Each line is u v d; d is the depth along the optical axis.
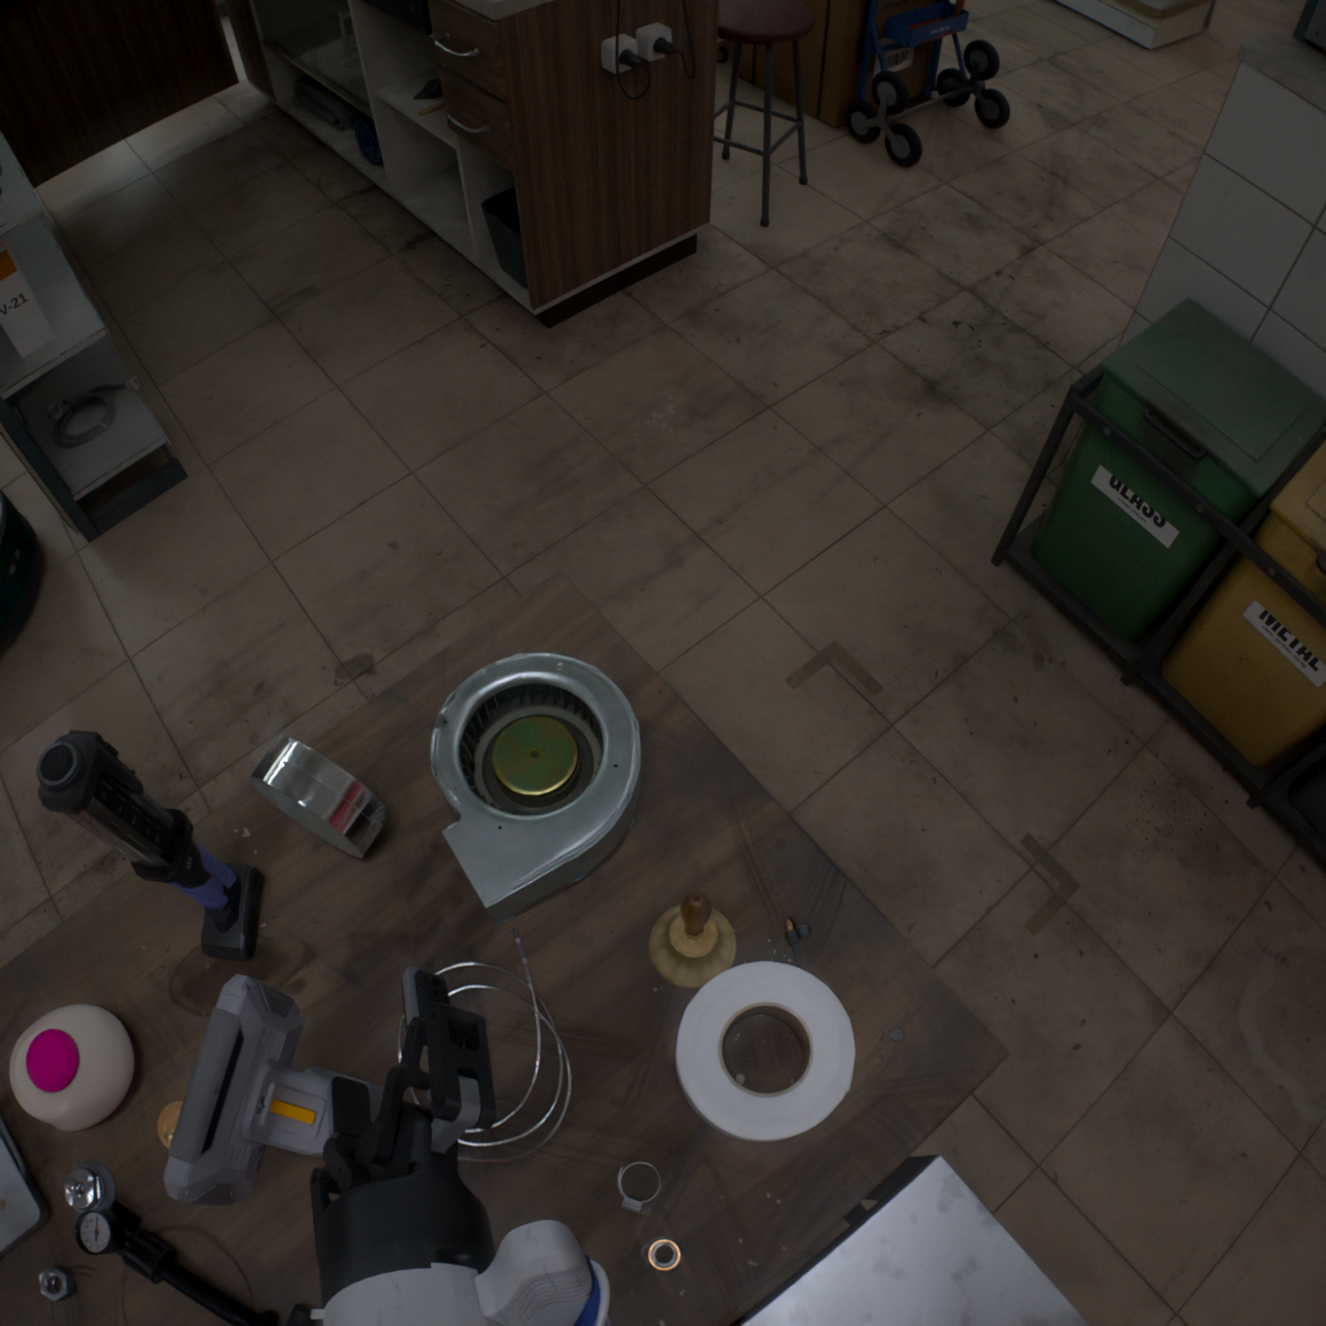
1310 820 1.745
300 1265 0.744
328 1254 0.334
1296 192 1.386
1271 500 1.526
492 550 2.165
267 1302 0.726
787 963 0.883
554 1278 0.312
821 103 2.993
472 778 0.931
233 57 3.466
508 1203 0.778
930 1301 0.773
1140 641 1.967
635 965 0.884
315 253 2.719
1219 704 1.810
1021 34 3.514
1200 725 1.868
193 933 0.892
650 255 2.532
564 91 1.938
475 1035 0.408
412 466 2.288
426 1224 0.339
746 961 0.885
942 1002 0.862
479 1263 0.338
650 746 0.991
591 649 1.046
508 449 2.309
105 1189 0.756
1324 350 1.525
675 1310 0.734
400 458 2.306
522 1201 0.779
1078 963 1.708
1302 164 1.344
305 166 2.973
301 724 1.957
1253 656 1.658
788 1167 0.793
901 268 2.654
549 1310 0.324
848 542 2.172
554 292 2.400
